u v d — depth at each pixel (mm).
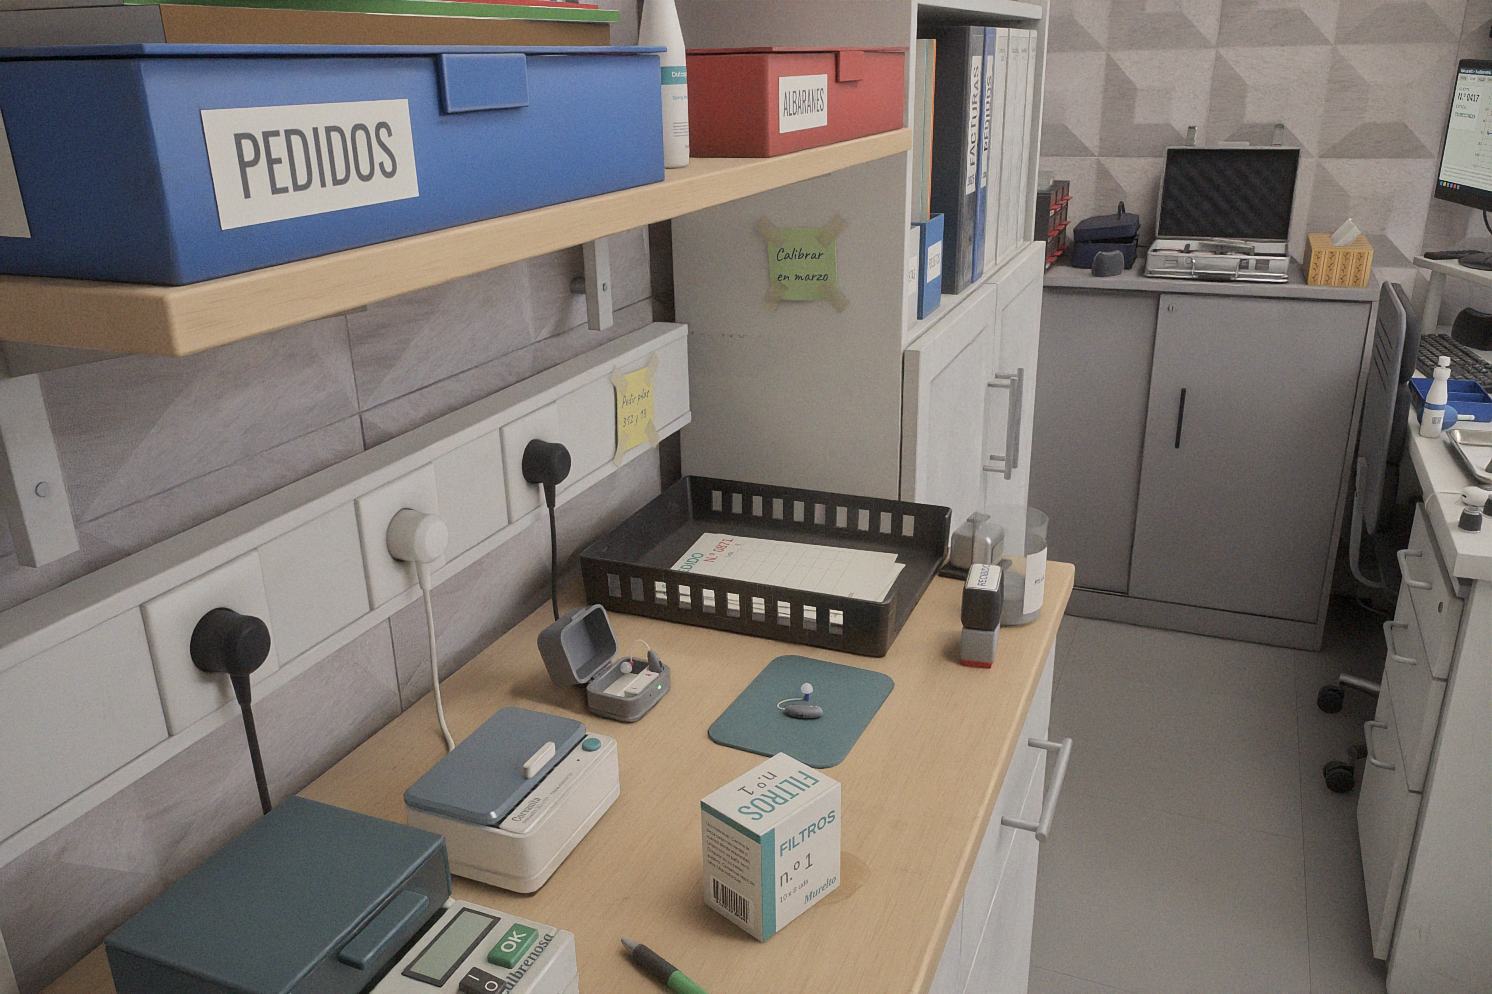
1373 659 2766
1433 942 1723
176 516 747
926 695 939
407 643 985
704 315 1291
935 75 1400
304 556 758
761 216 1226
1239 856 2102
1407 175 2702
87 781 628
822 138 879
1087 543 2950
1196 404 2718
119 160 352
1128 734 2483
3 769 582
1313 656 2785
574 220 558
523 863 710
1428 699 1643
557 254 1112
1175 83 2808
